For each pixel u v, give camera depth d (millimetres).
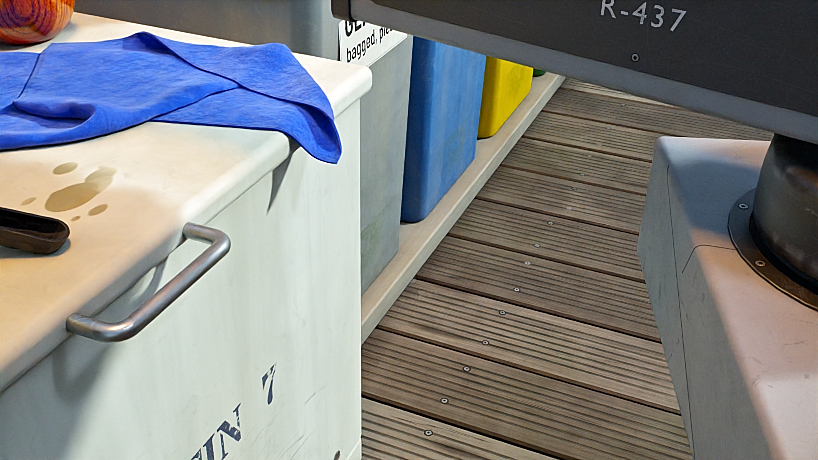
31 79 843
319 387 992
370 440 1209
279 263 839
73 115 767
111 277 598
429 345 1380
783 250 457
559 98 2182
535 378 1320
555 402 1278
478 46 531
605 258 1594
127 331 559
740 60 443
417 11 546
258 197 776
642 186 1818
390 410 1258
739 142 591
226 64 876
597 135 2012
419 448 1198
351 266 1000
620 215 1719
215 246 636
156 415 705
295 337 907
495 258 1586
